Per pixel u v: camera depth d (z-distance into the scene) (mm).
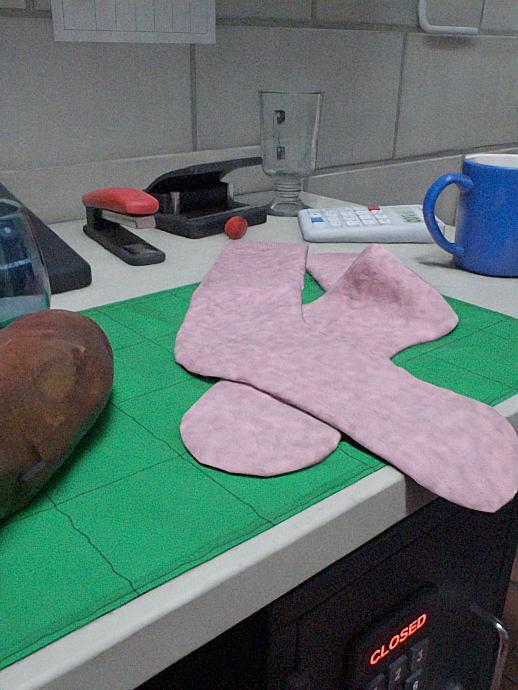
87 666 229
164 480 316
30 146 737
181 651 259
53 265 548
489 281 597
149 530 283
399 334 466
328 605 536
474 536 677
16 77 705
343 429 347
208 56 844
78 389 316
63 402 307
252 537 282
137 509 296
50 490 308
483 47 1193
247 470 319
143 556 269
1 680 218
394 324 481
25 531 282
